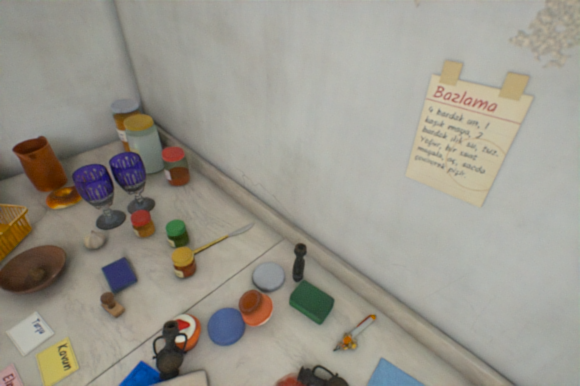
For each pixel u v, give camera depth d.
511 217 0.473
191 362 0.660
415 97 0.493
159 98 1.165
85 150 1.239
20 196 1.013
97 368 0.642
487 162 0.459
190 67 0.917
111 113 1.244
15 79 0.986
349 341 0.698
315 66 0.601
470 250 0.546
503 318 0.561
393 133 0.549
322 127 0.659
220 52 0.786
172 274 0.821
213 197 1.057
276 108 0.734
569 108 0.370
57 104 1.098
